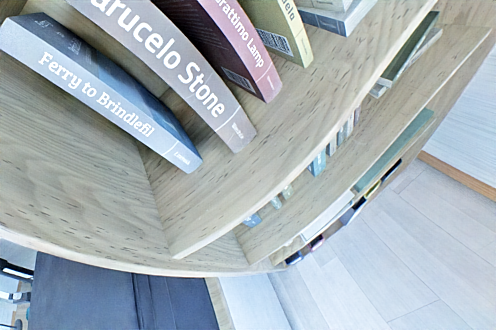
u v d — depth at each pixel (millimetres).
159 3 194
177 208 213
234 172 174
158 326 214
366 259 267
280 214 294
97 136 282
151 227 203
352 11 79
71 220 147
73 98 326
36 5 279
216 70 249
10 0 210
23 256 827
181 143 200
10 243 749
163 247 188
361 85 78
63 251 126
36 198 141
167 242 196
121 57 332
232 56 161
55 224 135
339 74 100
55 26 211
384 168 215
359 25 82
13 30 136
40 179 158
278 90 162
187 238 179
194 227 180
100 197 190
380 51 64
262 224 319
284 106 151
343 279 305
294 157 124
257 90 170
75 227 144
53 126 228
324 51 119
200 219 180
